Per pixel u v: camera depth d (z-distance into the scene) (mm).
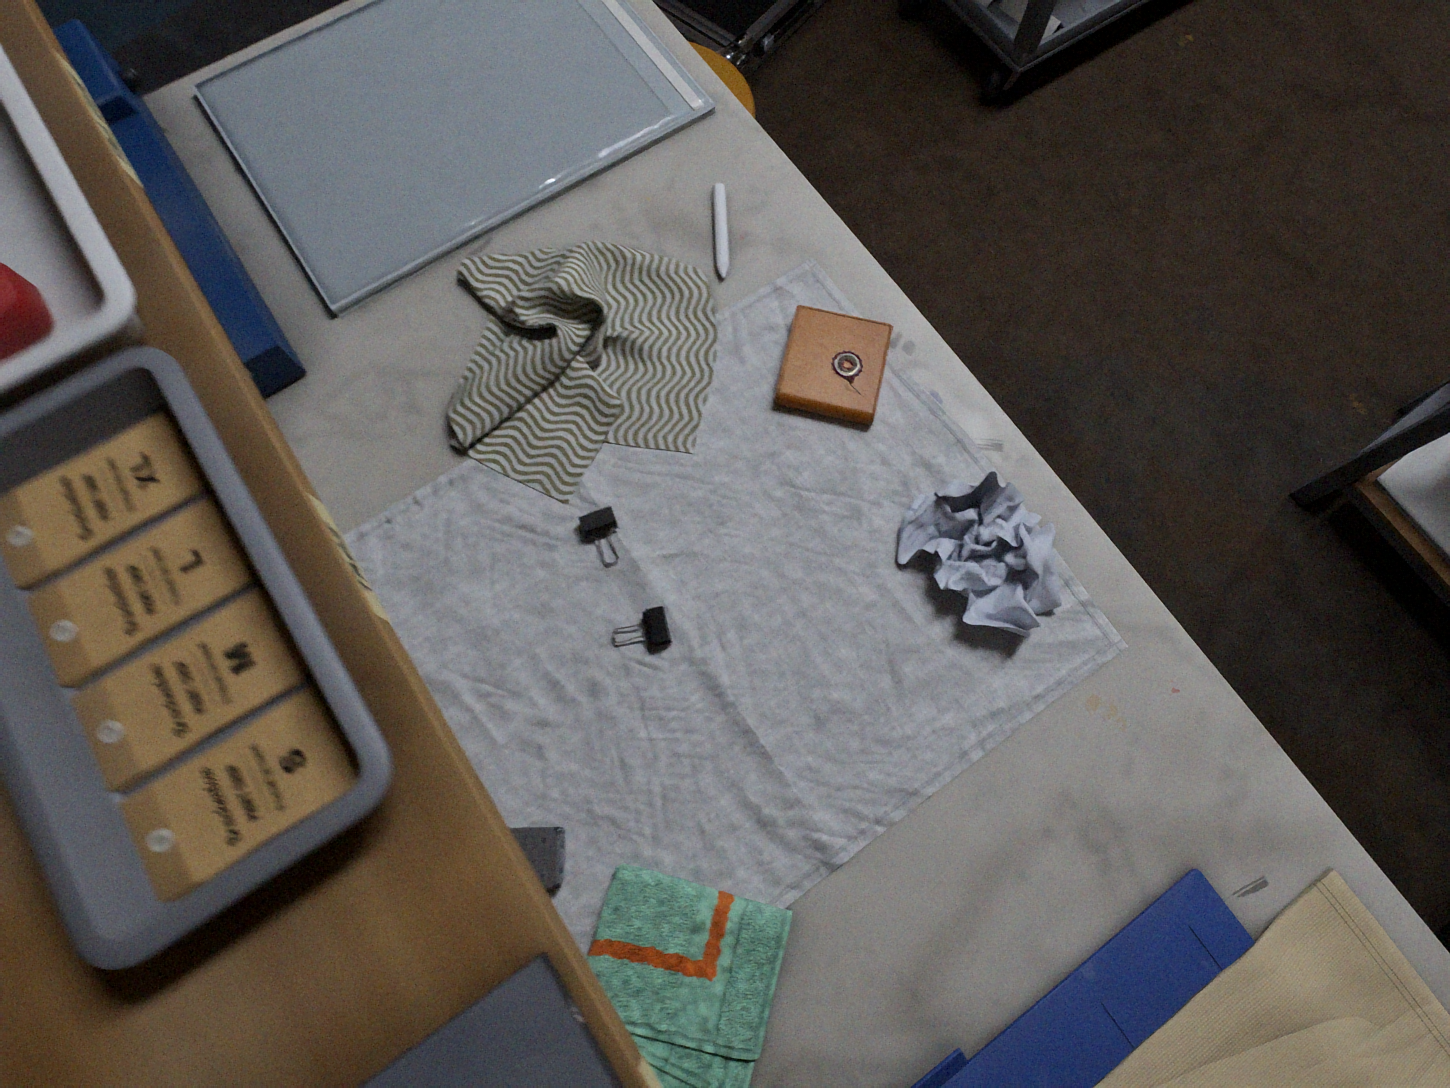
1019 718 746
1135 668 763
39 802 307
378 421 818
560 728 736
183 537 362
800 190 907
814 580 779
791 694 748
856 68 2098
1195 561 1736
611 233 886
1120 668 762
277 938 323
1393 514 1605
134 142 835
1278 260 1959
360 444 811
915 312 866
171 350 395
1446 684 1672
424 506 792
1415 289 1945
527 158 896
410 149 897
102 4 1687
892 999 680
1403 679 1673
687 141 923
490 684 746
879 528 796
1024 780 732
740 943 672
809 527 793
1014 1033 665
